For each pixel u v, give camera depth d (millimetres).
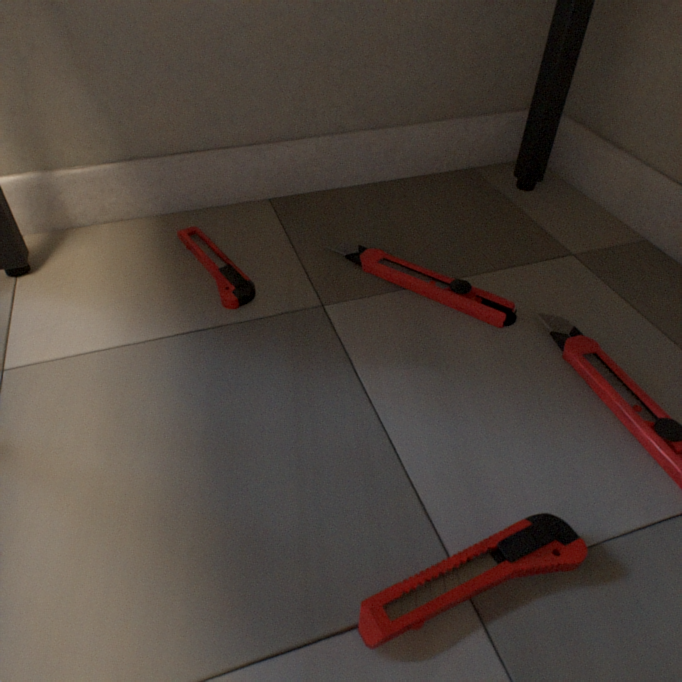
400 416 461
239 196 717
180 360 508
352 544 377
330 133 714
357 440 442
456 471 422
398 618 331
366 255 610
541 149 706
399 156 752
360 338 532
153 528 386
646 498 405
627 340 530
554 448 437
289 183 727
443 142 759
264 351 517
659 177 633
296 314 557
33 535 381
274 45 624
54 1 537
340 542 378
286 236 664
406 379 492
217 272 588
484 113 765
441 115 747
